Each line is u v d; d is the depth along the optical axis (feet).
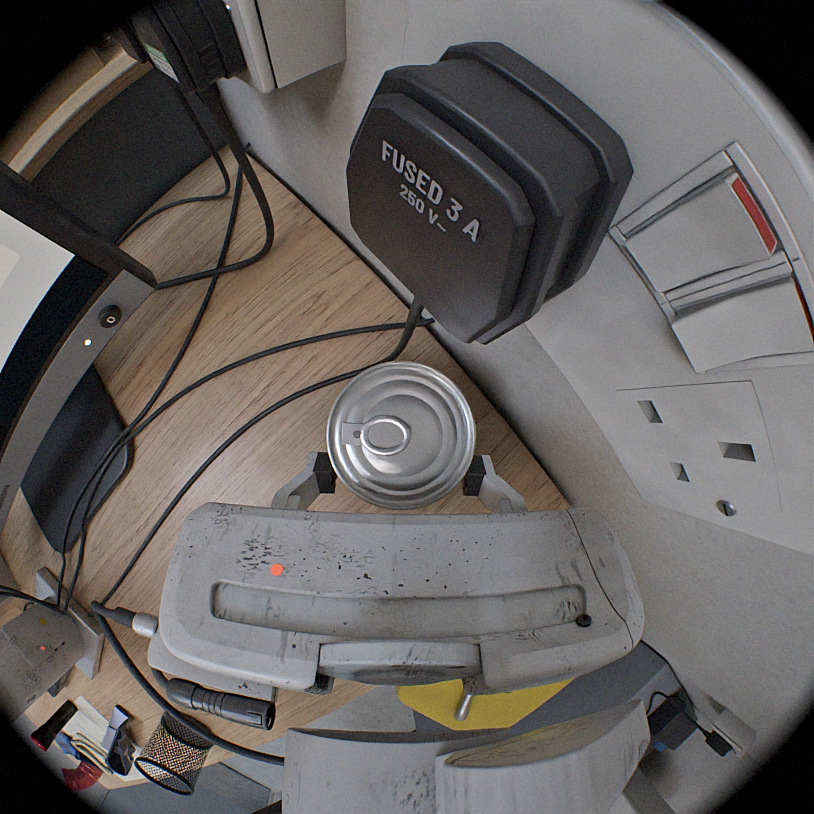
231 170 0.785
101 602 0.770
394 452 0.522
